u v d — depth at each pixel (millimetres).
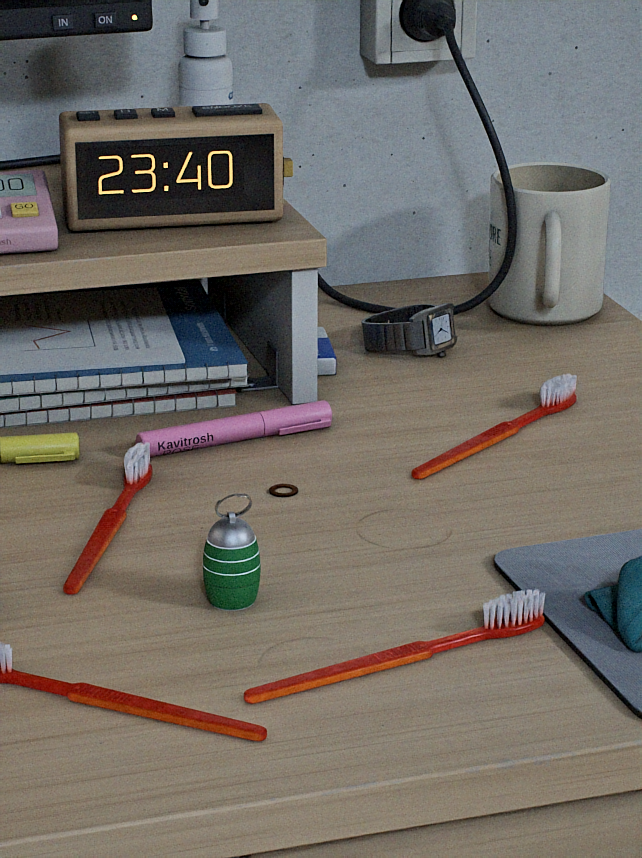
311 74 1426
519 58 1465
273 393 1276
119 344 1261
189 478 1154
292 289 1229
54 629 987
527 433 1216
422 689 934
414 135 1464
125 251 1192
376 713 914
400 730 900
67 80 1378
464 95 1464
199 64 1298
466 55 1415
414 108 1456
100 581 1035
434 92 1456
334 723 906
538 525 1097
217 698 926
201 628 988
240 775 866
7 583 1032
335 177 1458
